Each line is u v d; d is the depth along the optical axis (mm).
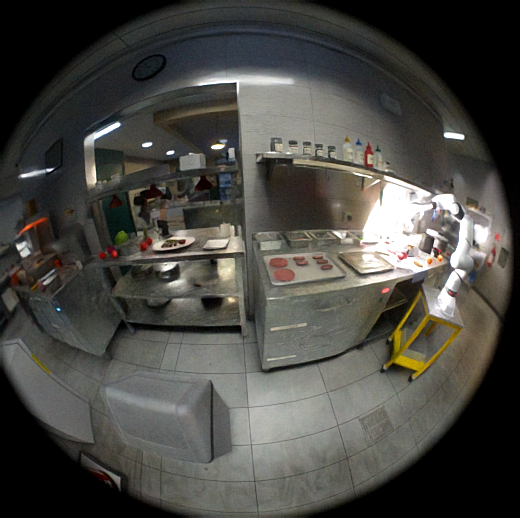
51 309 638
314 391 882
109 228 1322
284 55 521
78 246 935
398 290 1031
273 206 1116
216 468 381
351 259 849
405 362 678
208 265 1559
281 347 860
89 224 1032
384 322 1090
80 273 887
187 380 483
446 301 461
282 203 1109
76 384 631
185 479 255
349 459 294
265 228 1189
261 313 858
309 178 1028
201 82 645
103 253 981
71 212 939
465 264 336
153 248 1078
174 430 247
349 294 703
